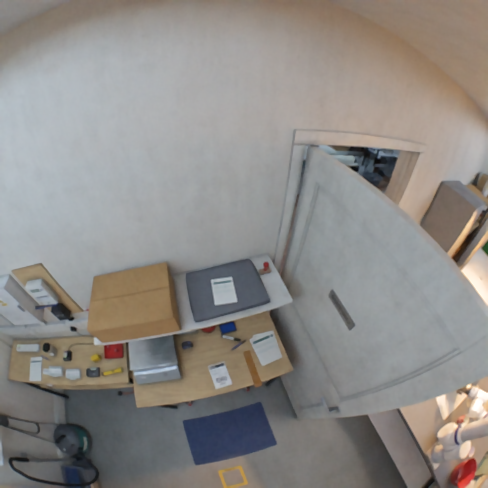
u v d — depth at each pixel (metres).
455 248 1.570
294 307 1.324
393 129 0.874
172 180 0.773
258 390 1.780
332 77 0.635
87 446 1.047
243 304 0.969
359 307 0.715
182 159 0.729
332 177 0.733
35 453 0.578
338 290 0.841
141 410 1.548
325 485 0.933
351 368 0.777
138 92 0.521
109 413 1.454
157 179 0.750
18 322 0.847
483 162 1.561
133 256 0.958
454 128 0.976
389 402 0.513
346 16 0.441
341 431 1.359
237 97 0.628
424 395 0.366
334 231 0.807
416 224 0.450
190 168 0.763
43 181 0.571
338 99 0.708
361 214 0.630
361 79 0.653
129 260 0.966
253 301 0.980
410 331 0.471
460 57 0.320
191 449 1.302
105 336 0.760
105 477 0.884
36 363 1.002
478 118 0.956
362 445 1.188
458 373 0.270
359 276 0.699
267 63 0.562
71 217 0.713
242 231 1.064
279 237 1.155
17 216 0.594
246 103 0.651
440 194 1.439
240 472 1.138
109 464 1.018
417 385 0.404
